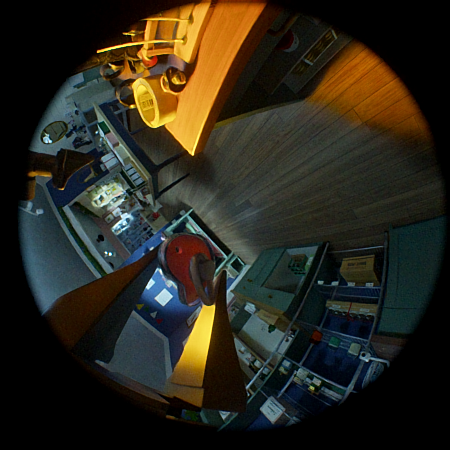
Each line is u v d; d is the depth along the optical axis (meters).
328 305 1.048
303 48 0.314
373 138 0.618
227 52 0.131
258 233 2.162
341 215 1.100
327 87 0.609
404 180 0.600
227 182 1.845
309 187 1.156
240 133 1.239
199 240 0.092
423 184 0.509
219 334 0.060
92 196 4.096
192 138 0.291
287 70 0.405
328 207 1.145
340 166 0.875
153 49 0.127
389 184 0.691
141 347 1.825
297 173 1.149
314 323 1.109
